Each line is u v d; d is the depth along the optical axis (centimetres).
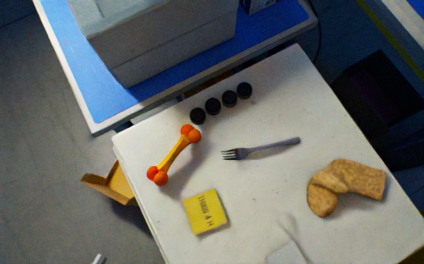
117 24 53.1
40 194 152.3
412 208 58.6
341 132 63.1
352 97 155.1
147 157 61.5
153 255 144.0
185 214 58.2
